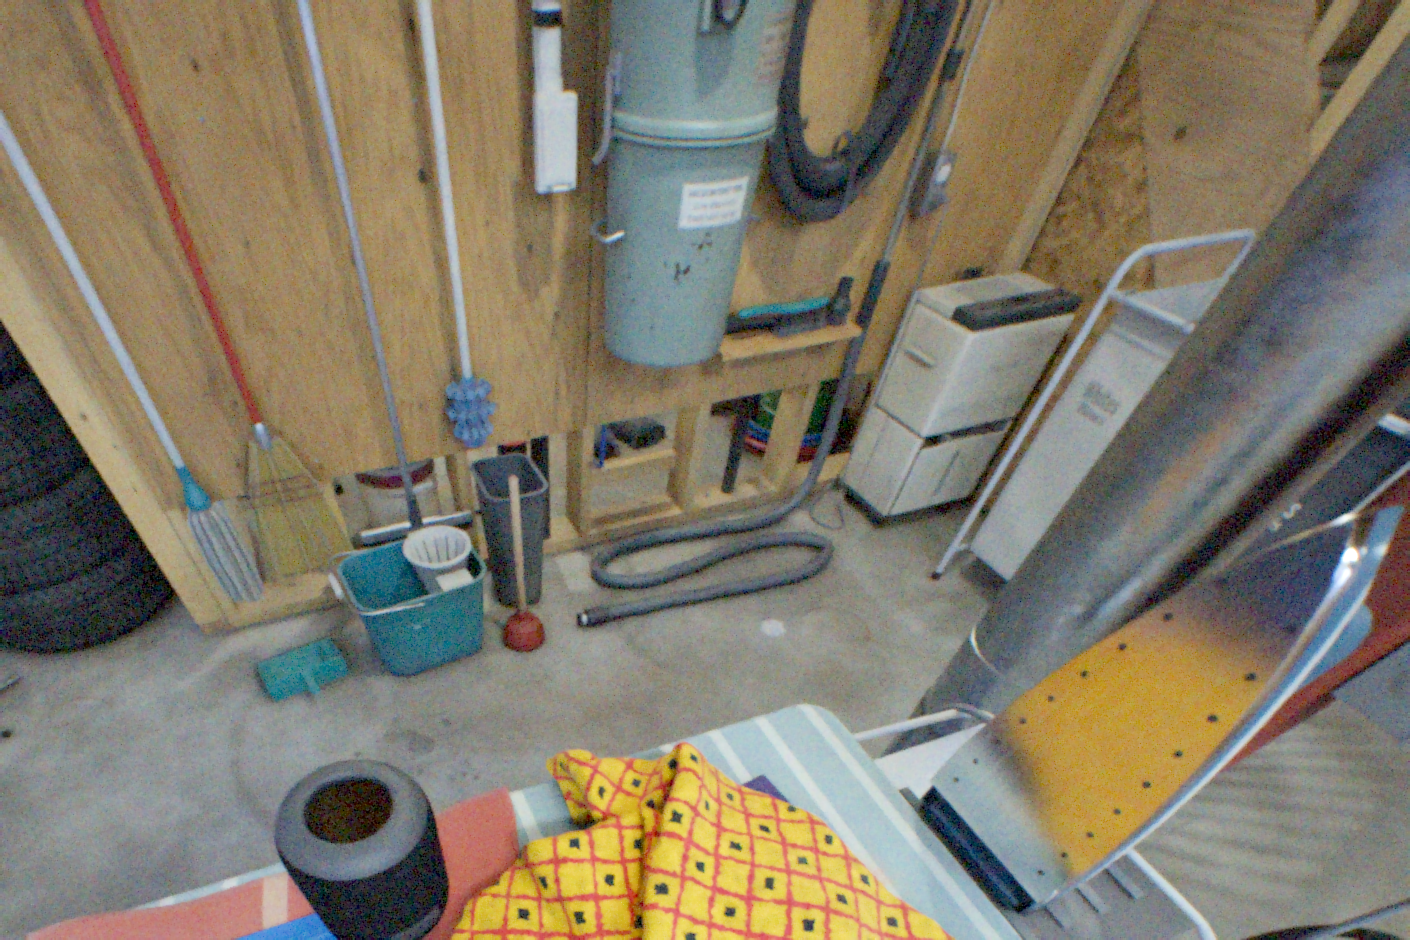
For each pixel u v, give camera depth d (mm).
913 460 1908
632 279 1279
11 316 1191
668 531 2068
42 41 957
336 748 1636
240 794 1559
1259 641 253
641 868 401
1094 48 1448
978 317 1600
